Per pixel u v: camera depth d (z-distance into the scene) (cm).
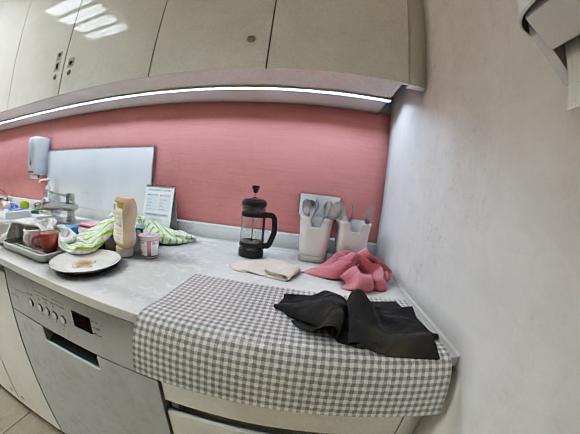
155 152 93.4
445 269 40.3
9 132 103.2
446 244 41.2
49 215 96.2
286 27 52.2
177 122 91.2
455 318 34.1
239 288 51.8
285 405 30.0
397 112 75.1
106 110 93.5
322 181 89.3
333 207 74.5
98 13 55.3
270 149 89.4
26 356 46.5
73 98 72.3
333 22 50.8
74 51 58.2
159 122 91.9
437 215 46.0
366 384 29.5
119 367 39.6
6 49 61.0
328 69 53.1
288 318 41.3
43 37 58.4
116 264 53.2
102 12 55.1
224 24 53.3
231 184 92.7
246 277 59.1
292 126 87.3
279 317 41.3
